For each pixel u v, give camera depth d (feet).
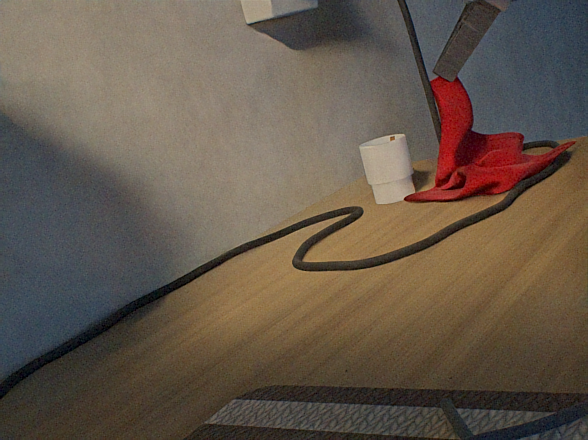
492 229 2.042
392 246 2.125
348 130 3.173
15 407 1.691
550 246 1.804
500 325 1.460
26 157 2.026
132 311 2.153
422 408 1.215
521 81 4.601
